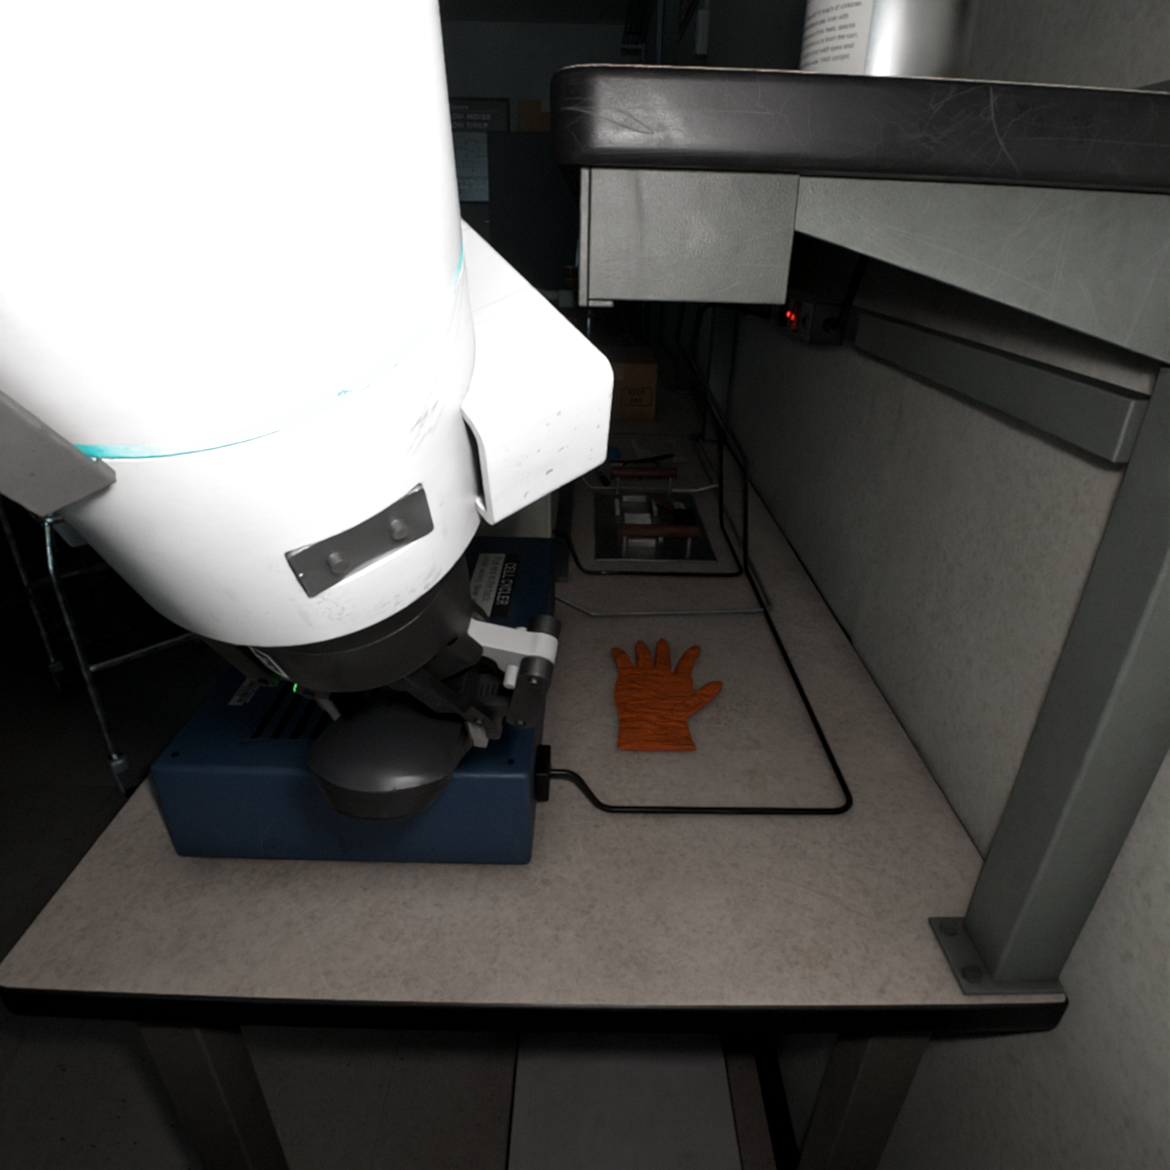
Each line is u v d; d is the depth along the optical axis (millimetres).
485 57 5276
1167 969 412
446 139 115
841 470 982
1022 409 462
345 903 548
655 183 286
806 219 302
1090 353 491
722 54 1911
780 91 258
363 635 197
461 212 5737
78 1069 1263
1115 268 310
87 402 100
